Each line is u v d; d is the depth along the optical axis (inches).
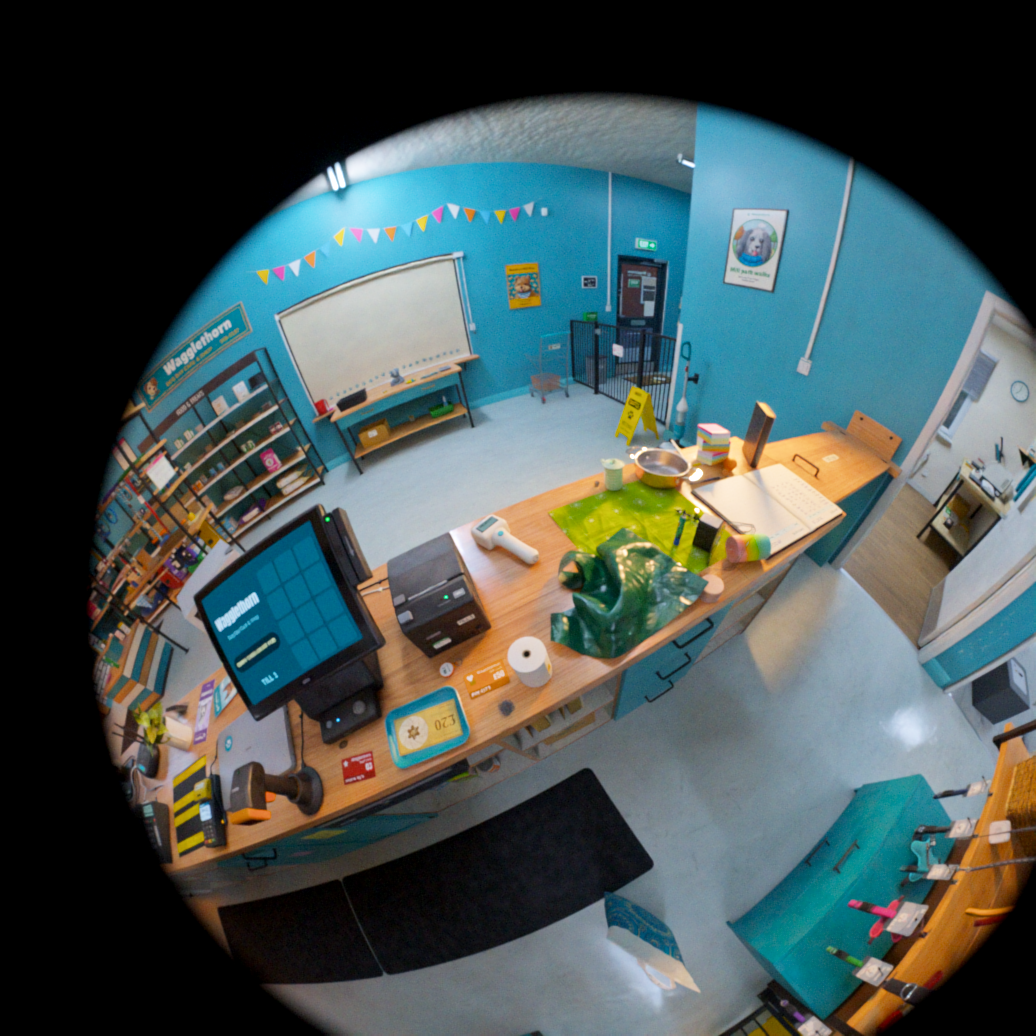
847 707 54.24
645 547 28.27
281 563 13.94
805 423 64.41
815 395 57.37
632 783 48.61
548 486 96.29
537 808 45.54
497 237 76.84
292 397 80.94
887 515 96.72
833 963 15.92
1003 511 51.60
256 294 36.47
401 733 18.76
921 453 41.31
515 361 135.55
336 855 32.24
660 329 157.72
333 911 28.01
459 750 18.66
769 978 24.61
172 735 11.59
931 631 57.69
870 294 30.02
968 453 78.55
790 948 18.96
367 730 18.82
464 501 93.00
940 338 23.89
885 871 22.09
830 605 69.94
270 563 13.55
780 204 27.39
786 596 71.51
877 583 74.74
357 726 18.11
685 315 73.46
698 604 25.60
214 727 16.08
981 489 56.43
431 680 21.51
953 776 39.91
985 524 69.87
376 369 99.99
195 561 55.73
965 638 44.61
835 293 36.11
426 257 70.43
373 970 22.47
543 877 38.64
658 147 36.80
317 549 15.08
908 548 85.51
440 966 26.53
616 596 25.50
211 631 11.52
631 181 67.73
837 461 43.81
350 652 16.73
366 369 96.97
